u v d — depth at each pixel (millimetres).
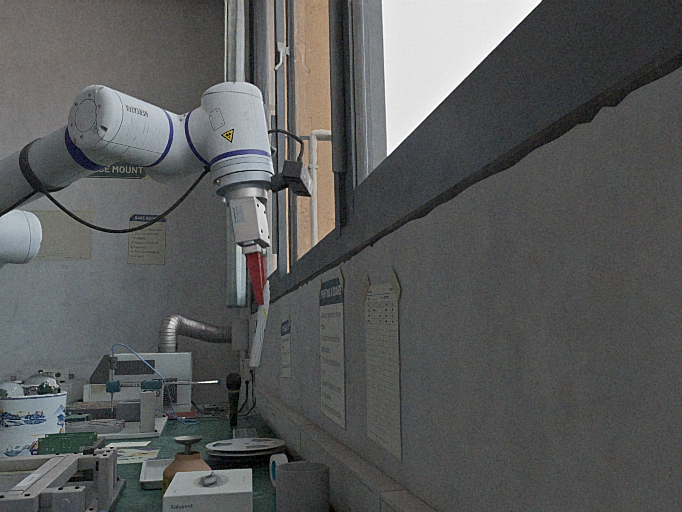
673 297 305
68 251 3714
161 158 1035
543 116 426
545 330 419
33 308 3636
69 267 3705
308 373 1354
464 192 550
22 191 1094
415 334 675
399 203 738
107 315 3715
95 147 947
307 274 1385
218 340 3111
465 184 545
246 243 992
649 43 325
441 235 602
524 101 452
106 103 932
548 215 416
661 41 316
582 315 378
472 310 532
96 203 3784
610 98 351
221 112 1014
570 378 390
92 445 1264
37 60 3822
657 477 315
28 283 3648
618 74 349
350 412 969
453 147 585
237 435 1718
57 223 3723
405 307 708
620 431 343
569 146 392
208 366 3796
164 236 3839
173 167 1071
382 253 800
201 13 4073
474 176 528
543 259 422
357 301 928
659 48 318
